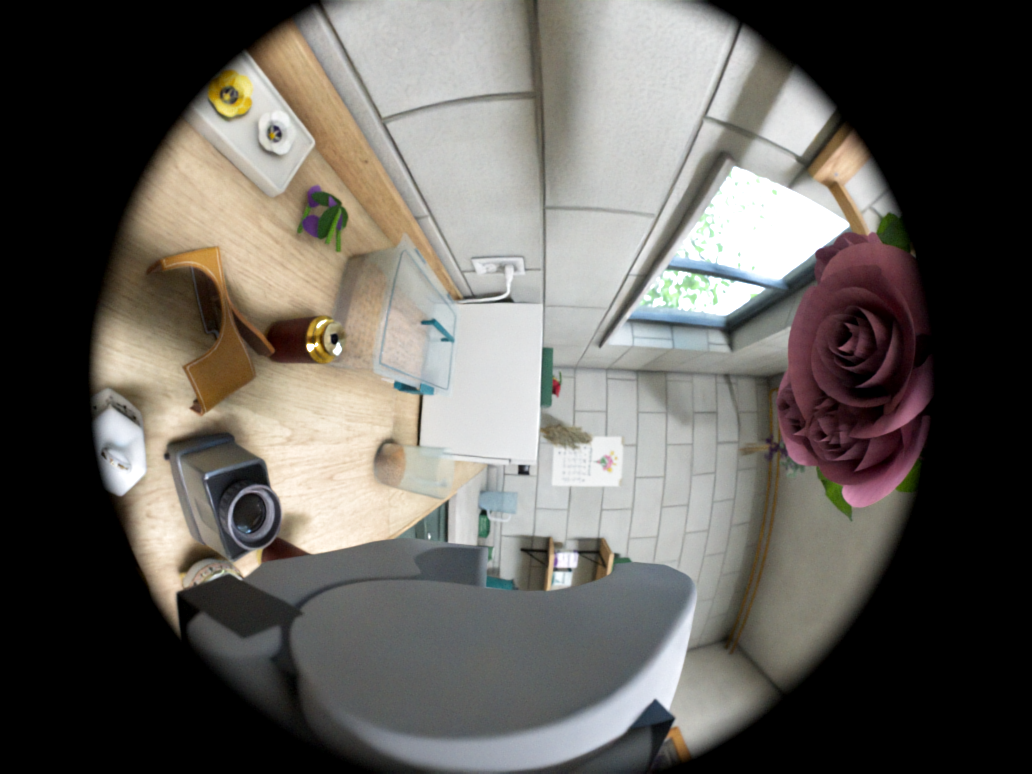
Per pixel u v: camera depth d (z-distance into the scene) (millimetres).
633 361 1354
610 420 1523
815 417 57
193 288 124
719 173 231
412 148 270
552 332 1011
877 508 388
